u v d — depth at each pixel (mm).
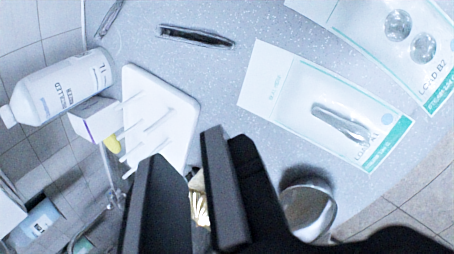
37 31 269
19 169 352
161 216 50
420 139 148
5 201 242
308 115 216
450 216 722
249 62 224
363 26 140
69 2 295
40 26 269
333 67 177
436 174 746
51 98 263
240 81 244
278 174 284
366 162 198
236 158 51
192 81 283
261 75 224
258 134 269
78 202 628
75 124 399
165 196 57
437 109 123
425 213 867
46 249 534
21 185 370
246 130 276
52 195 491
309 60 187
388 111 160
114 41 328
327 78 185
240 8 196
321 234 248
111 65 352
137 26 283
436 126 130
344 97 183
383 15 124
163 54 285
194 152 361
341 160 219
